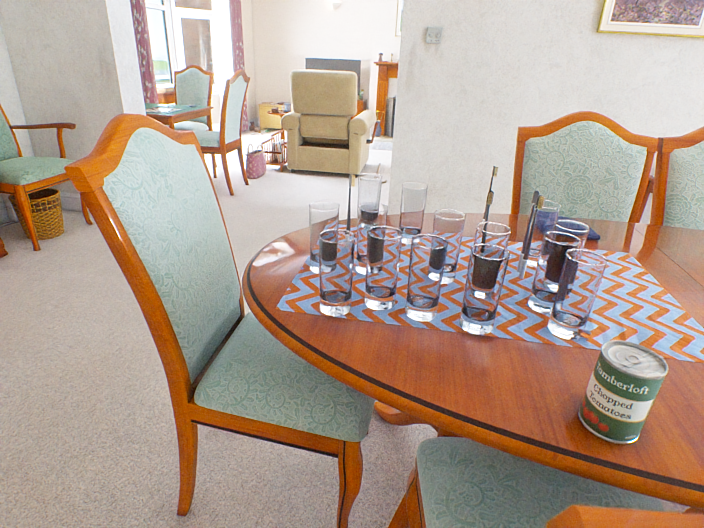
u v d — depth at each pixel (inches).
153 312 36.09
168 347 37.69
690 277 39.87
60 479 51.26
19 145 125.19
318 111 173.85
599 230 50.49
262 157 180.91
